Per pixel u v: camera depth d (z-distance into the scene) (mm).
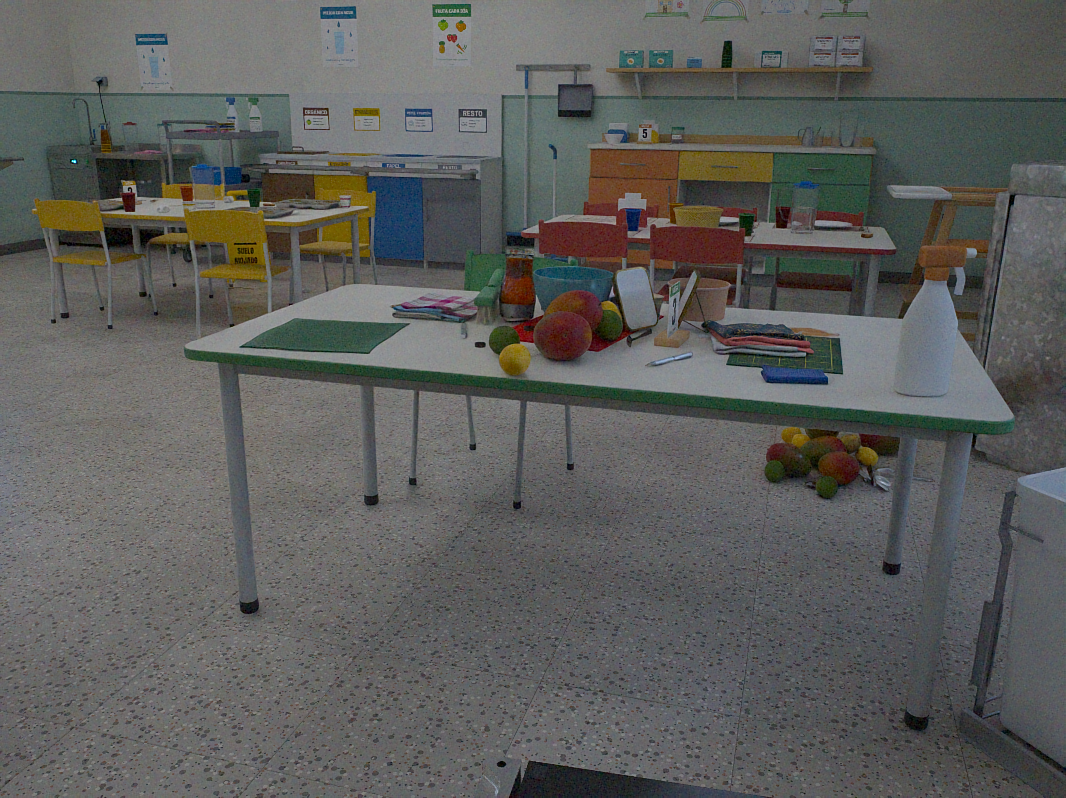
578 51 6560
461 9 6703
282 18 7101
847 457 2909
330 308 2333
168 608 2182
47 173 7584
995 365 3046
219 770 1652
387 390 3877
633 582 2322
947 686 1916
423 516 2686
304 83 7199
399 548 2490
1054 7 5701
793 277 4559
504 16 6635
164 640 2052
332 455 3149
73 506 2731
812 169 5858
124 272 6546
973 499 2840
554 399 1803
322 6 6987
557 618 2155
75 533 2559
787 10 6114
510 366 1726
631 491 2875
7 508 2713
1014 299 2959
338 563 2405
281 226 4601
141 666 1956
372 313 2281
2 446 3203
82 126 7862
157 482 2910
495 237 6922
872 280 3889
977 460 3159
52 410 3584
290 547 2490
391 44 6921
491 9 6646
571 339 1800
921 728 1772
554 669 1959
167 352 4440
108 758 1680
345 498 2804
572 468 3039
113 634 2073
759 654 2020
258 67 7268
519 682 1914
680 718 1805
